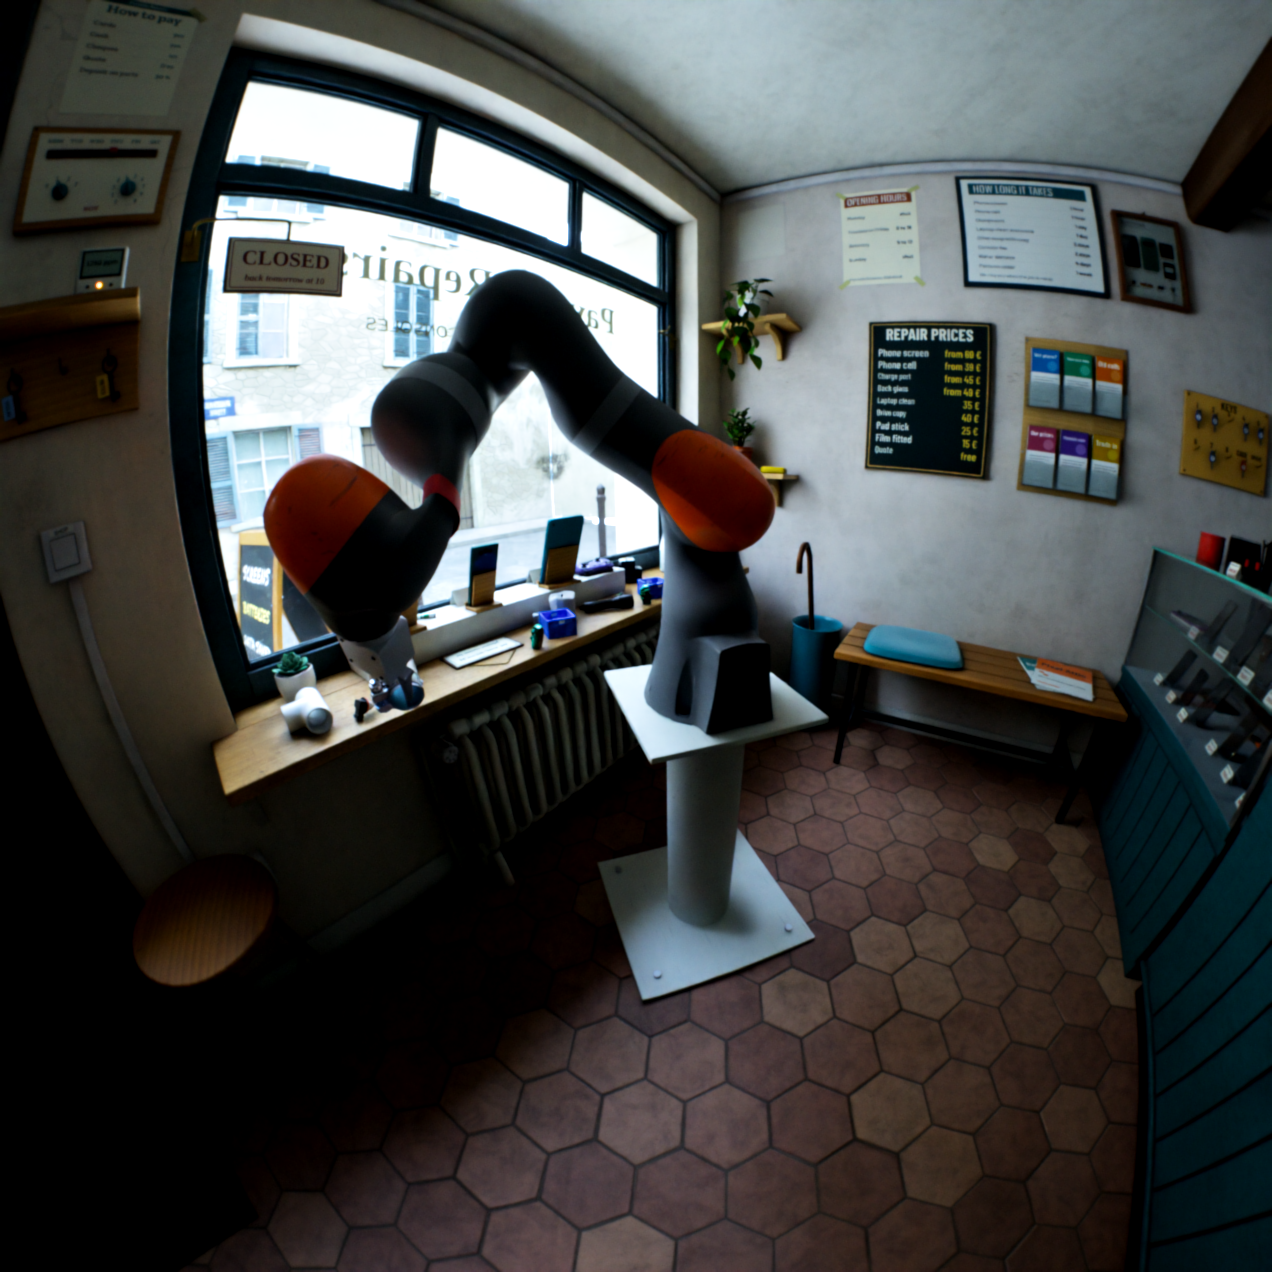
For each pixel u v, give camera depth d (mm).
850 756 1697
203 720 591
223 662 683
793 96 857
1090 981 679
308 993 708
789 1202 413
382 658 493
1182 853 626
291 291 543
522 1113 572
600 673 1333
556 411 601
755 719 753
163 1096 306
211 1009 528
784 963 909
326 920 822
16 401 191
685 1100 619
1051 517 1307
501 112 745
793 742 1807
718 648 694
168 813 521
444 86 589
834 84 768
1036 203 918
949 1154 433
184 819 555
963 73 569
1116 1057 476
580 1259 315
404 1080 586
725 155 1228
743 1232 368
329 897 831
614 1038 743
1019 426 1278
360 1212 300
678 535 731
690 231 1493
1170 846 686
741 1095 624
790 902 1068
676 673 767
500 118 770
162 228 300
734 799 896
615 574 1484
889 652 1445
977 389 1307
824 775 1598
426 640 960
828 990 832
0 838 216
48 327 195
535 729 1199
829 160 1188
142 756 488
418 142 673
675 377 1752
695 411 1759
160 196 259
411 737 997
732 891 1112
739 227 1554
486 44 551
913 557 1644
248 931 458
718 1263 315
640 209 1334
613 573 1475
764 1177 465
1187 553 1029
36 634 308
